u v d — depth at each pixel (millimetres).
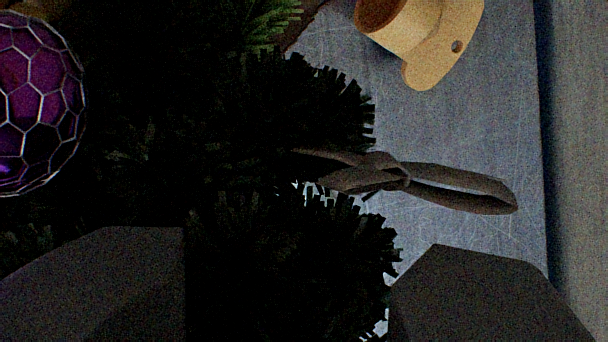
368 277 244
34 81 213
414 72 479
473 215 534
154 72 273
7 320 160
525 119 528
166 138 229
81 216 237
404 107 502
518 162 534
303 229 245
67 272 179
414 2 455
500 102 520
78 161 250
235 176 233
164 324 180
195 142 228
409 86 481
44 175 220
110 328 165
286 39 331
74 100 220
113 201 236
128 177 224
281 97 256
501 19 507
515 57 516
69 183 249
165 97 270
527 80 522
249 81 258
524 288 186
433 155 515
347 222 248
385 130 501
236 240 219
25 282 174
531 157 536
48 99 214
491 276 189
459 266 192
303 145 255
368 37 484
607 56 500
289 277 222
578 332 171
